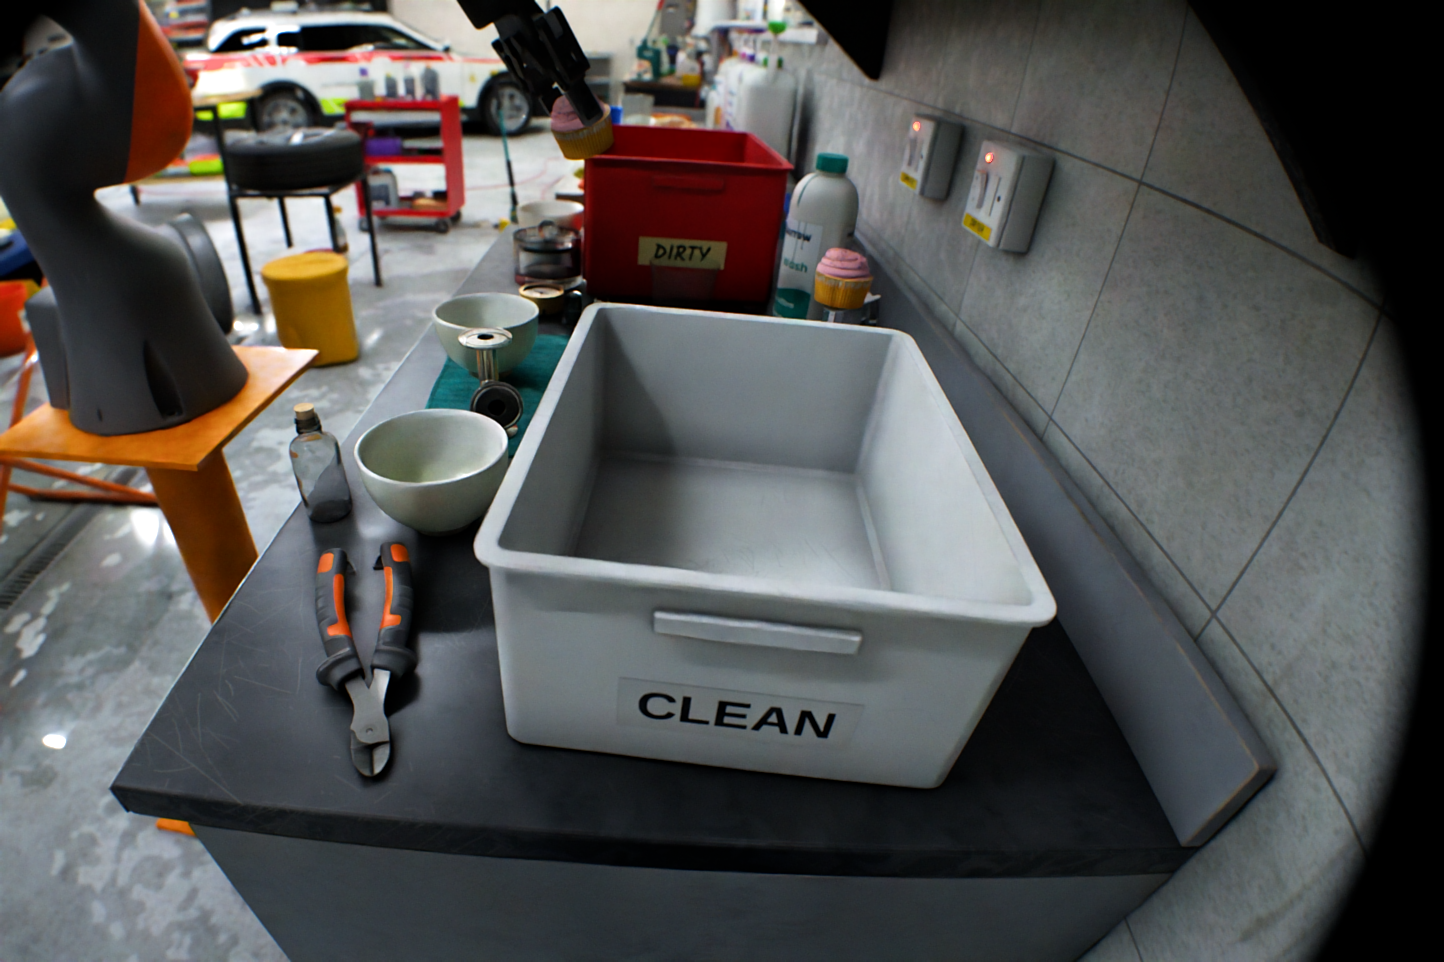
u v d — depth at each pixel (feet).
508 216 16.680
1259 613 1.162
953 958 1.544
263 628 1.582
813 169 5.065
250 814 1.247
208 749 1.315
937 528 1.483
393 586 1.594
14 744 4.486
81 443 2.621
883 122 3.466
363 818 1.233
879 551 1.878
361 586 1.713
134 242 2.464
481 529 1.112
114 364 2.564
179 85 2.304
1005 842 1.242
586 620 1.130
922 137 2.620
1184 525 1.379
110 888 3.787
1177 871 1.296
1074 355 1.810
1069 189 1.823
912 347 1.822
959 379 2.392
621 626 1.129
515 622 1.151
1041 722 1.470
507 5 1.824
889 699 1.168
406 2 33.485
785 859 1.253
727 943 1.499
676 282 3.425
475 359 2.504
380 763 1.299
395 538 1.869
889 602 1.021
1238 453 1.233
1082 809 1.298
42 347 2.694
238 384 2.980
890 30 3.341
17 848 3.886
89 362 2.553
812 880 1.302
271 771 1.289
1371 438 0.921
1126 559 1.518
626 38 34.458
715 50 12.736
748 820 1.267
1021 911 1.385
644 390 2.087
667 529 1.929
